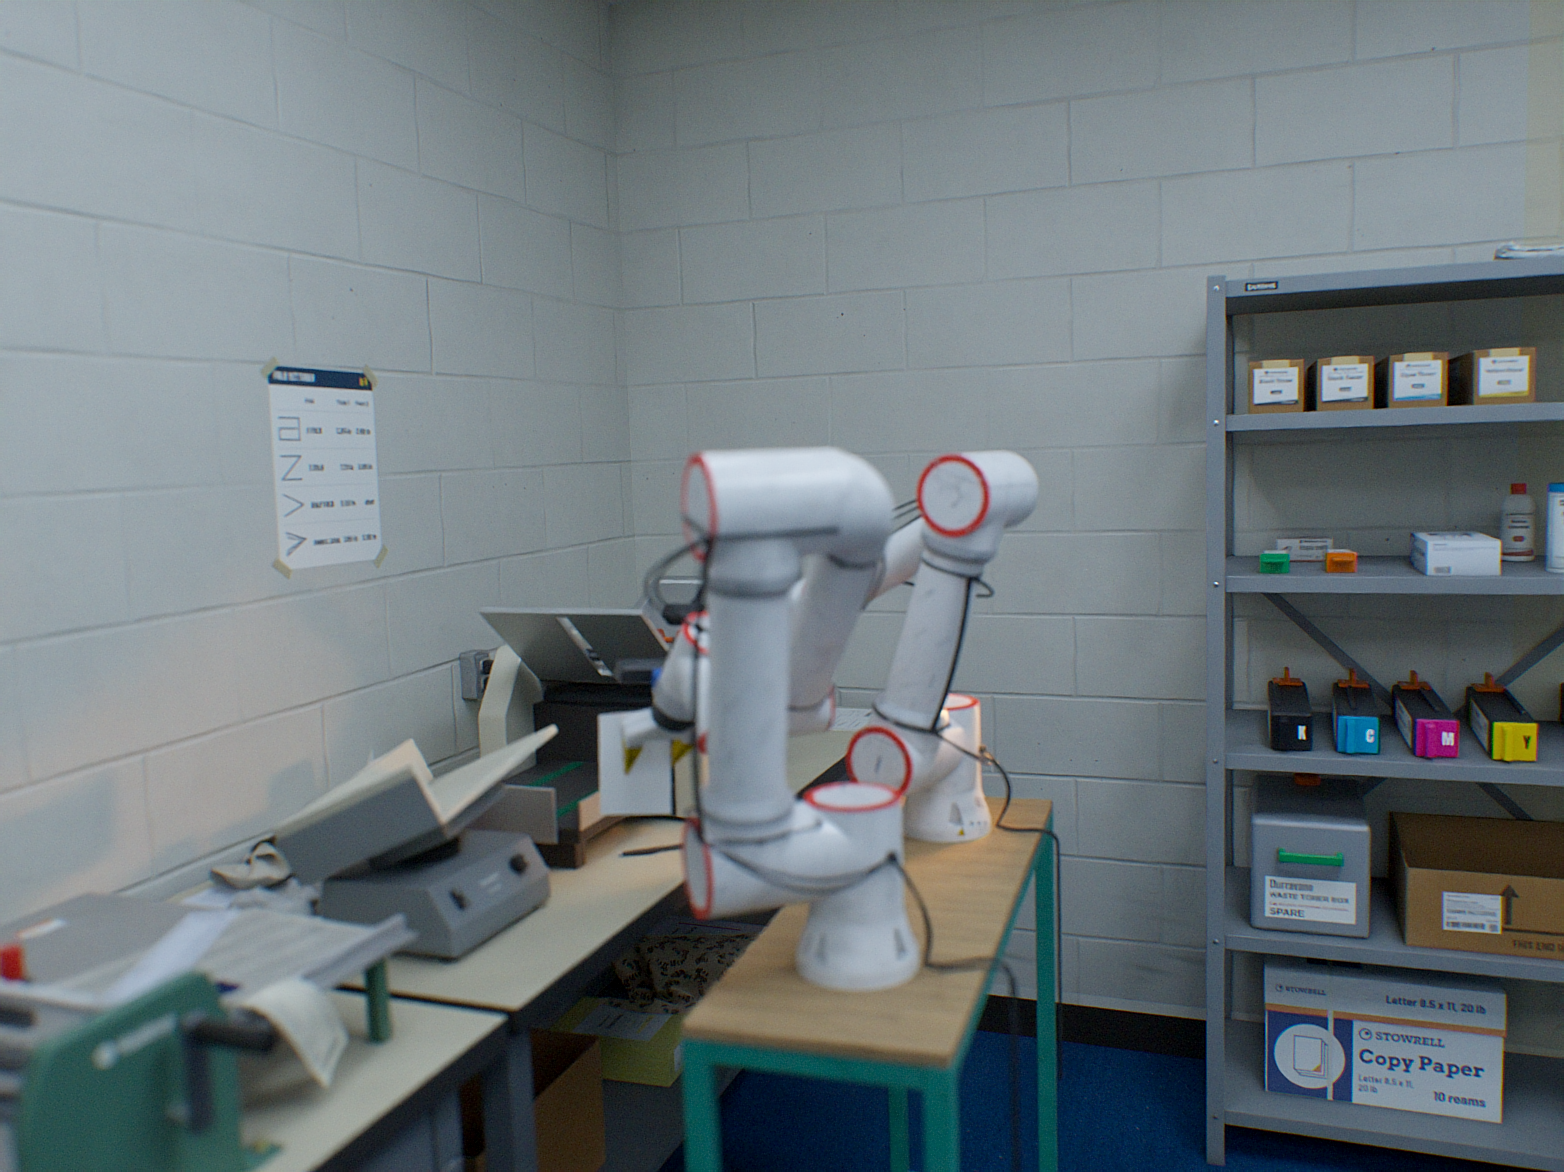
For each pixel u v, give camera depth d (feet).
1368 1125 8.601
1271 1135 9.244
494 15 9.538
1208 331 8.313
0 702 5.863
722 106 10.923
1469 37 8.948
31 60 5.991
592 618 7.467
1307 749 8.558
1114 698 10.324
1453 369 8.648
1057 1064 10.394
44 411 6.064
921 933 5.495
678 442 11.420
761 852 4.780
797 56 10.645
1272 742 8.628
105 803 6.394
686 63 10.993
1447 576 8.052
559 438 10.439
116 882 6.457
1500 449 9.166
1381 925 8.786
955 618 6.171
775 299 10.951
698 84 10.976
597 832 6.954
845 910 4.977
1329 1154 8.978
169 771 6.764
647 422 11.505
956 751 6.628
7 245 5.883
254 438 7.315
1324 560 8.654
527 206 9.973
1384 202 9.248
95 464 6.329
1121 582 10.202
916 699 6.284
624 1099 8.606
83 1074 3.508
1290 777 9.705
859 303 10.696
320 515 7.821
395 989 5.426
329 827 5.590
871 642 10.995
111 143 6.405
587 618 7.479
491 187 9.513
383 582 8.383
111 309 6.411
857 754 6.445
